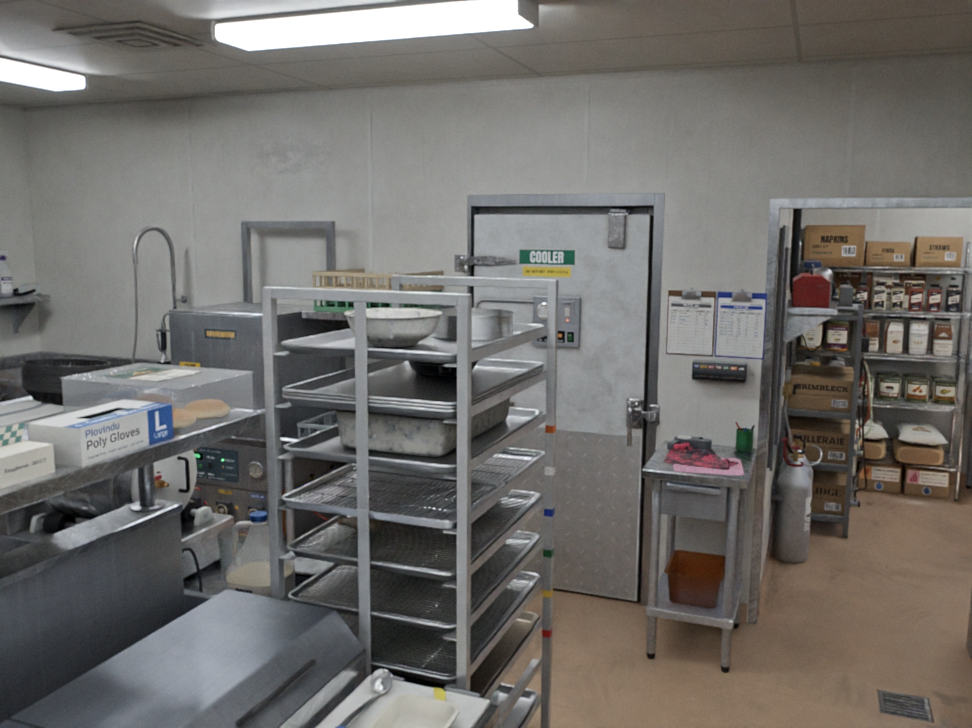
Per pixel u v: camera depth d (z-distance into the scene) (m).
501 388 2.132
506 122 4.388
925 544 5.390
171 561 2.101
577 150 4.276
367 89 4.636
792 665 3.856
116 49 3.733
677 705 3.520
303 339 2.091
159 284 5.313
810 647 4.027
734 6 2.946
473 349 1.937
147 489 2.061
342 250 4.824
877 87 3.767
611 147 4.214
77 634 1.841
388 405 1.916
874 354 6.333
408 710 1.793
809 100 3.871
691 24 3.203
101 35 3.394
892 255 6.357
